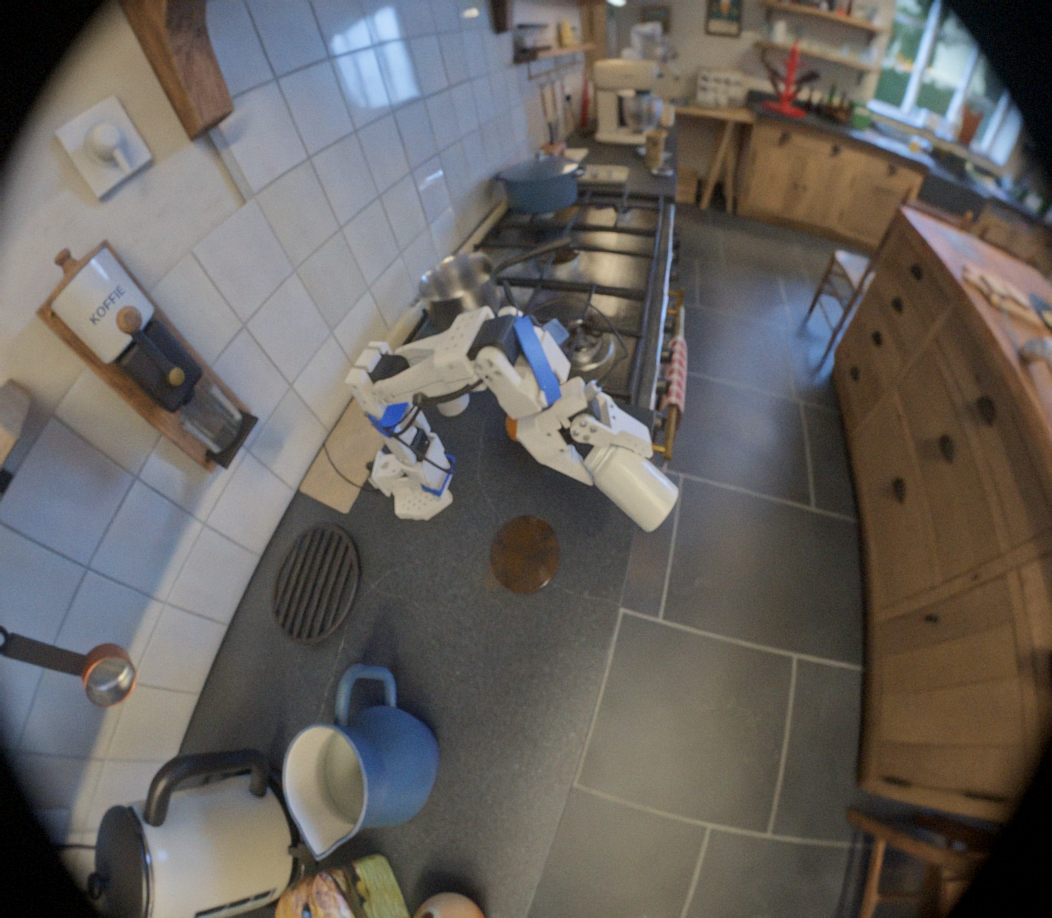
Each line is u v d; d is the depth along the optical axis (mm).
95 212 189
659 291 729
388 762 243
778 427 1471
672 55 2088
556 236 956
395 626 427
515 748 334
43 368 177
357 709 375
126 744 262
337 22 356
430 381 259
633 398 600
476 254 696
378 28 429
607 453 295
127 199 218
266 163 365
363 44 419
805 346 1700
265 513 513
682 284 2130
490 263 676
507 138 990
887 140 1543
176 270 299
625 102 1203
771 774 814
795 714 890
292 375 522
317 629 419
